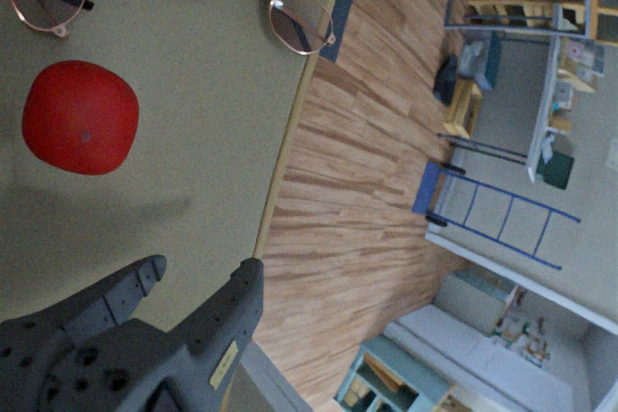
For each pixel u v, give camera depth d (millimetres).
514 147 1799
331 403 2555
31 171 121
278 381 1188
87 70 92
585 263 1355
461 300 3036
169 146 175
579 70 1245
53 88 82
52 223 138
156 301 206
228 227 227
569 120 1460
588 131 1355
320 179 1325
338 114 1251
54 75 82
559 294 1467
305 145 1199
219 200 214
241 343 77
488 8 1645
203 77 171
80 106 91
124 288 90
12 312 128
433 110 1760
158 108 161
